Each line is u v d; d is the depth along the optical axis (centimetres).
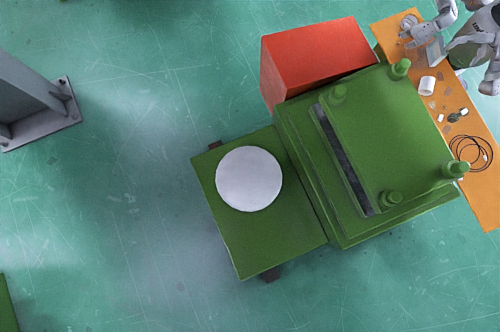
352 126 131.0
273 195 137.6
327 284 220.3
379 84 134.0
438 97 148.4
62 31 257.2
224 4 259.2
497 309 215.8
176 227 228.6
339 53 160.1
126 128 242.0
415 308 216.7
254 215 169.9
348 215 145.5
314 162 150.0
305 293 219.5
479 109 240.5
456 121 146.2
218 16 257.3
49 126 240.6
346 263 222.5
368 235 147.7
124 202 232.3
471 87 243.6
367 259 222.8
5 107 221.8
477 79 244.7
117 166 237.0
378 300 217.9
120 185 234.5
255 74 248.0
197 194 232.5
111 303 220.2
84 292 221.7
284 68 149.8
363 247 224.2
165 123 242.2
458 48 150.7
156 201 232.0
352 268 221.9
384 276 220.6
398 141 129.7
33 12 260.6
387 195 119.1
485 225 137.9
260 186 137.8
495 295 217.3
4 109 223.3
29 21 259.3
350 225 144.7
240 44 252.7
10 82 184.7
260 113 242.4
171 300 220.0
